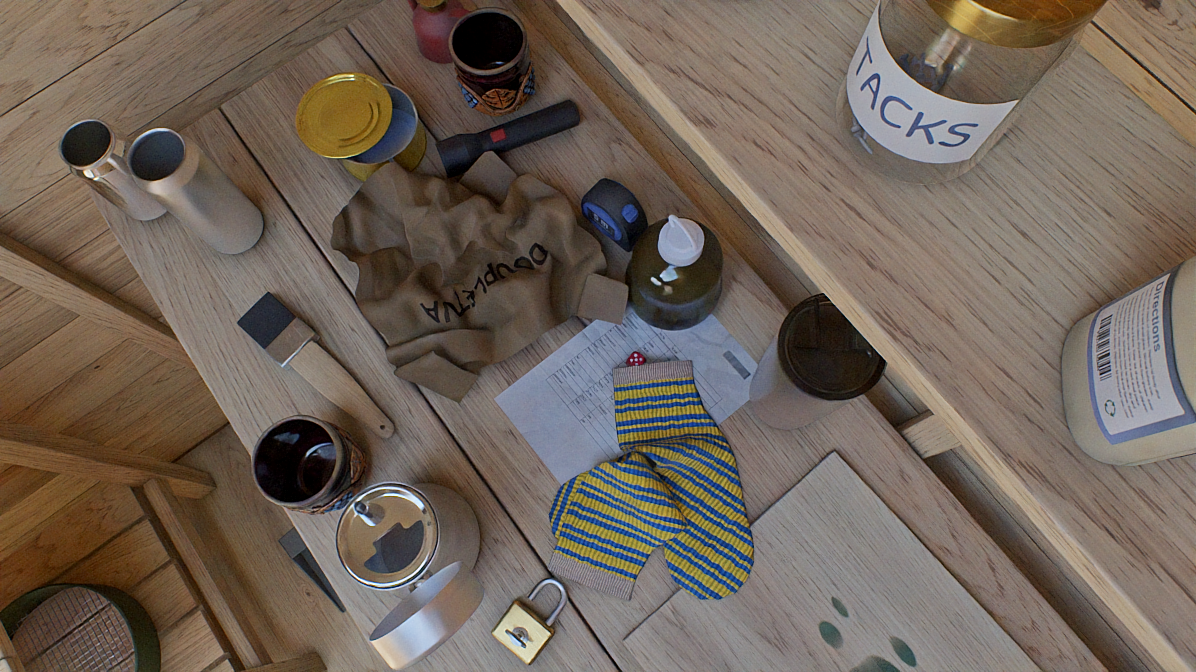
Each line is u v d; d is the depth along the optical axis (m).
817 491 0.765
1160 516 0.299
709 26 0.370
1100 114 0.349
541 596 0.761
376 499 0.658
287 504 0.702
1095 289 0.326
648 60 0.367
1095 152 0.343
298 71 0.942
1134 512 0.300
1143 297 0.269
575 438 0.802
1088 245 0.332
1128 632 0.726
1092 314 0.306
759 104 0.357
